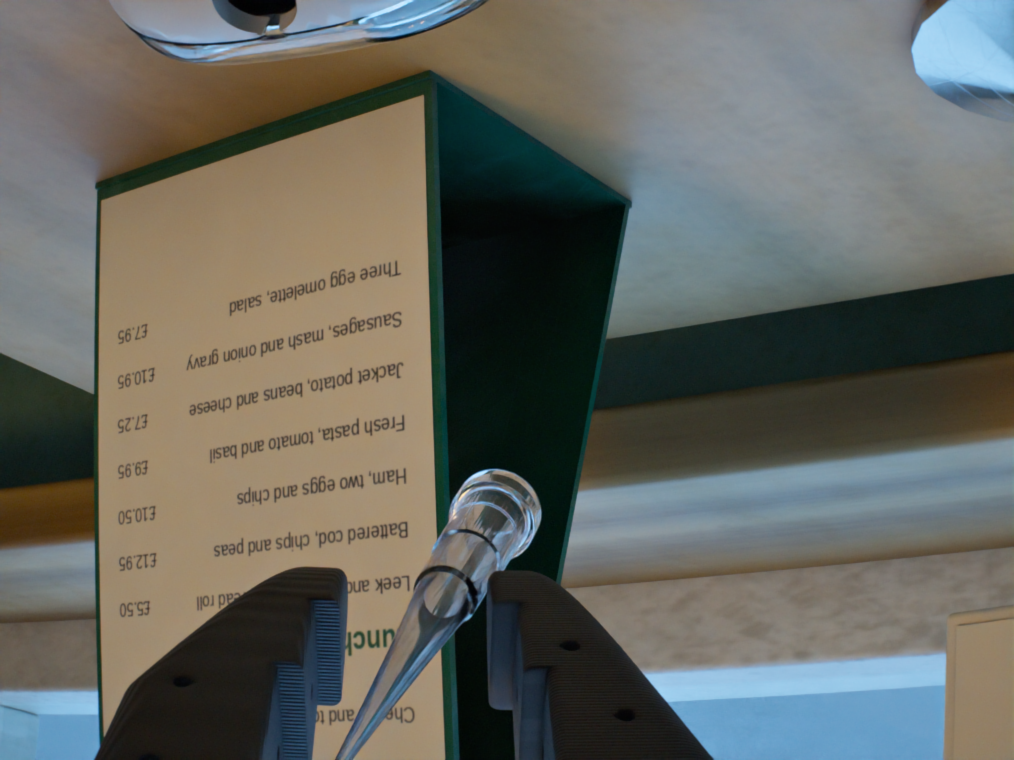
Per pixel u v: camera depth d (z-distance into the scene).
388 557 0.360
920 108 0.370
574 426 0.396
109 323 0.422
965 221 0.419
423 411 0.359
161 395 0.407
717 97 0.373
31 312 0.520
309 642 0.146
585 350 0.406
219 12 0.164
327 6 0.161
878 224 0.425
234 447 0.390
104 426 0.418
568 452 0.394
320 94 0.384
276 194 0.394
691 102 0.376
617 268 0.414
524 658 0.144
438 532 0.353
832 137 0.386
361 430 0.369
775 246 0.441
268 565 0.379
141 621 0.402
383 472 0.364
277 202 0.393
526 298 0.426
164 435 0.405
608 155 0.402
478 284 0.439
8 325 0.532
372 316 0.371
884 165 0.396
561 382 0.405
